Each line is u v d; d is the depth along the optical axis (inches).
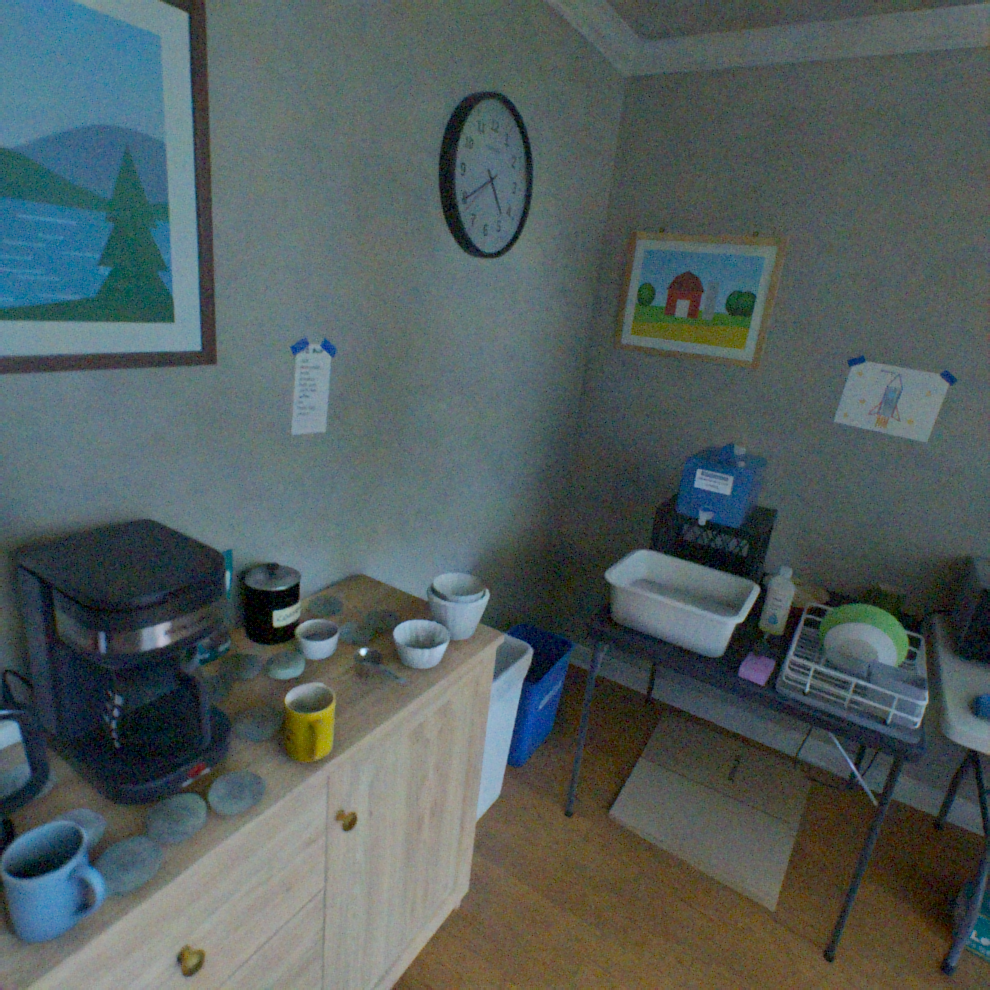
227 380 48.71
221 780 38.10
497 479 88.43
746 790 87.94
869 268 80.30
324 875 43.65
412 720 48.58
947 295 76.64
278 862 39.07
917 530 83.28
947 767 87.05
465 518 83.72
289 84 47.00
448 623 54.72
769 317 86.83
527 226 79.02
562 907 69.35
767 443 91.07
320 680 48.41
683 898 71.91
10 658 40.44
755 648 67.03
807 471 88.98
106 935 29.07
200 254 43.64
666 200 91.75
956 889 76.85
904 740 57.98
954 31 70.58
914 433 81.23
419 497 73.78
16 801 32.25
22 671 41.25
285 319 51.85
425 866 56.95
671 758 92.66
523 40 69.20
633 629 72.71
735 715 101.52
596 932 67.00
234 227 46.11
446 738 54.24
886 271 79.41
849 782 91.49
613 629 72.57
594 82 84.16
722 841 79.04
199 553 37.38
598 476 106.48
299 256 51.49
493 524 90.69
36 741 32.09
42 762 32.62
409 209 60.79
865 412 83.68
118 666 33.19
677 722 100.85
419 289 64.84
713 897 72.42
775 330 87.53
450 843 60.34
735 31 80.49
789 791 88.59
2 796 34.90
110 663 32.77
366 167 55.08
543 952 64.39
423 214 62.61
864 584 87.99
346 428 60.88
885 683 58.40
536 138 75.94
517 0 66.69
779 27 77.91
